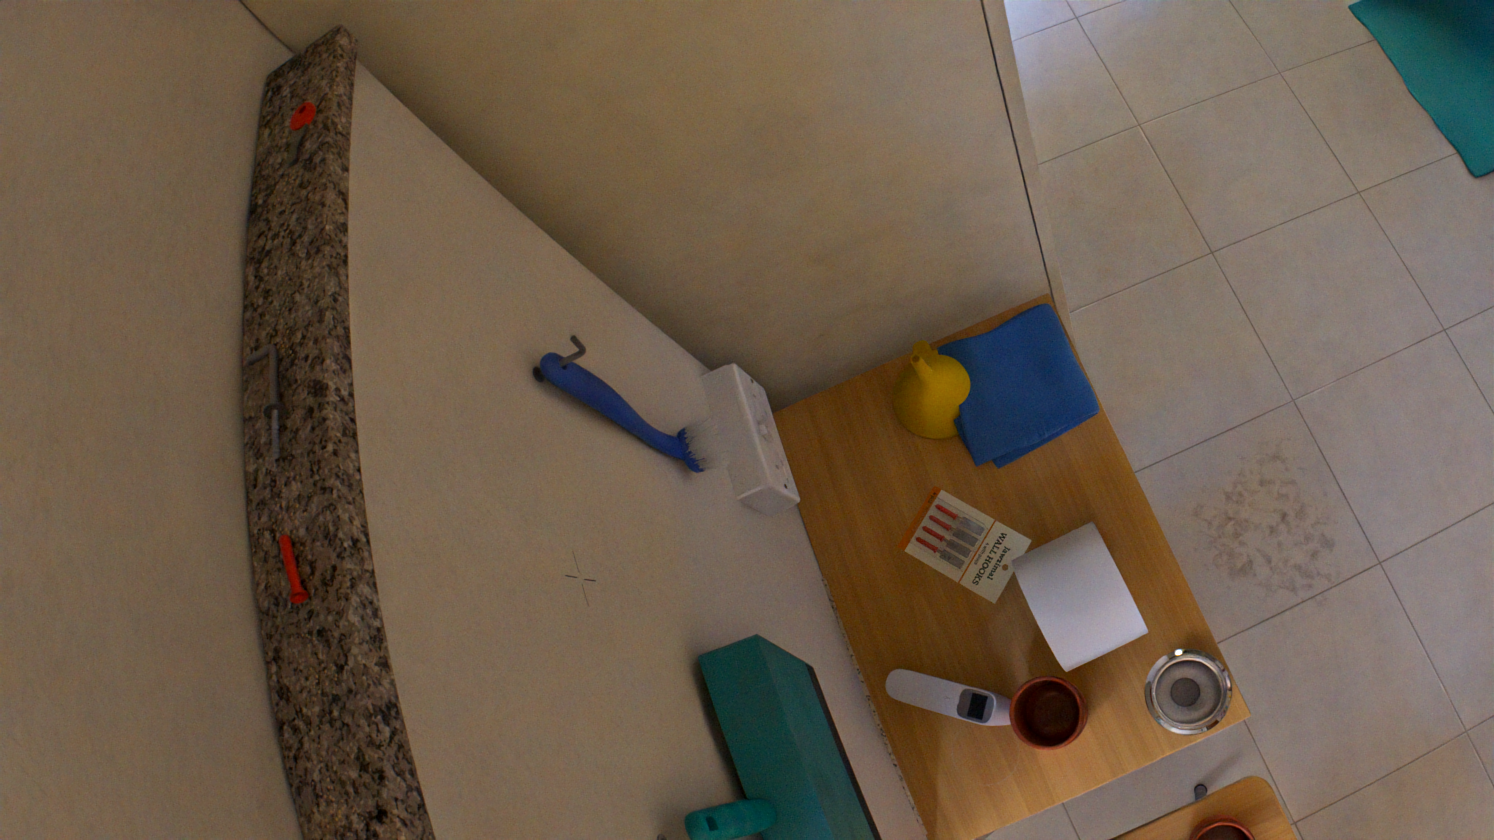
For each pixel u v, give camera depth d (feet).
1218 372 6.691
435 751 1.040
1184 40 7.717
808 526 3.509
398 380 1.307
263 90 1.289
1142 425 6.568
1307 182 7.214
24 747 0.425
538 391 1.822
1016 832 5.645
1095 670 3.313
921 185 2.999
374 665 0.953
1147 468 6.462
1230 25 7.769
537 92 1.901
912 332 3.896
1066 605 2.975
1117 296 6.907
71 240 0.720
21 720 0.436
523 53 1.785
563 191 2.224
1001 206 3.334
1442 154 7.294
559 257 2.190
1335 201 7.152
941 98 2.653
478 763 1.122
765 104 2.335
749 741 1.935
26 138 0.615
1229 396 6.628
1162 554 3.455
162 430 0.865
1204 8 7.840
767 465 2.925
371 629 0.977
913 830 3.025
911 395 3.527
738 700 1.968
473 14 1.621
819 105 2.439
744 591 2.581
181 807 0.660
